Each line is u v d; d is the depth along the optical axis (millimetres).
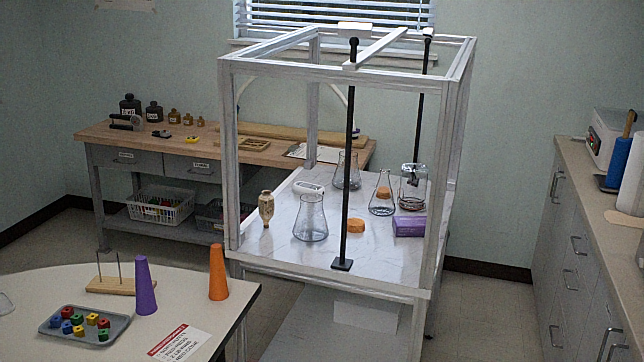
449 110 1420
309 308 2475
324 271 1717
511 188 2956
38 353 1423
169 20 3129
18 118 3313
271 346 2231
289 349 2218
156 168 2957
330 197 2210
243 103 3198
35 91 3415
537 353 2587
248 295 1688
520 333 2720
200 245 3420
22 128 3353
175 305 1630
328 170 2480
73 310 1565
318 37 2294
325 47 2915
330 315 2432
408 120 2970
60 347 1446
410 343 1728
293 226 1970
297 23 2971
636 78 2596
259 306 2858
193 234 3138
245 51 1673
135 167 2992
